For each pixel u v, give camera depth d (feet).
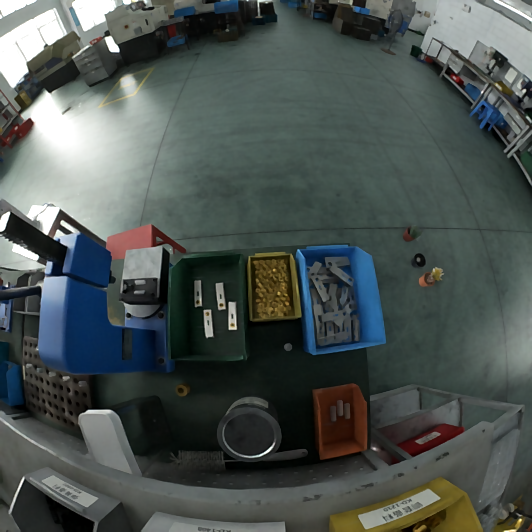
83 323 0.808
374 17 10.380
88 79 7.956
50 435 1.117
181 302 1.595
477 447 0.333
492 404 1.479
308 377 1.612
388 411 3.086
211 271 1.871
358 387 1.456
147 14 5.942
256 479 1.193
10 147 7.385
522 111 4.695
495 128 6.840
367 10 9.528
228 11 7.831
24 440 0.307
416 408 3.060
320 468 1.275
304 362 1.651
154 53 8.833
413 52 10.238
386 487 0.332
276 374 1.622
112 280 1.201
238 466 1.355
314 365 1.642
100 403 1.470
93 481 0.310
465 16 4.427
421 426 2.052
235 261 1.864
